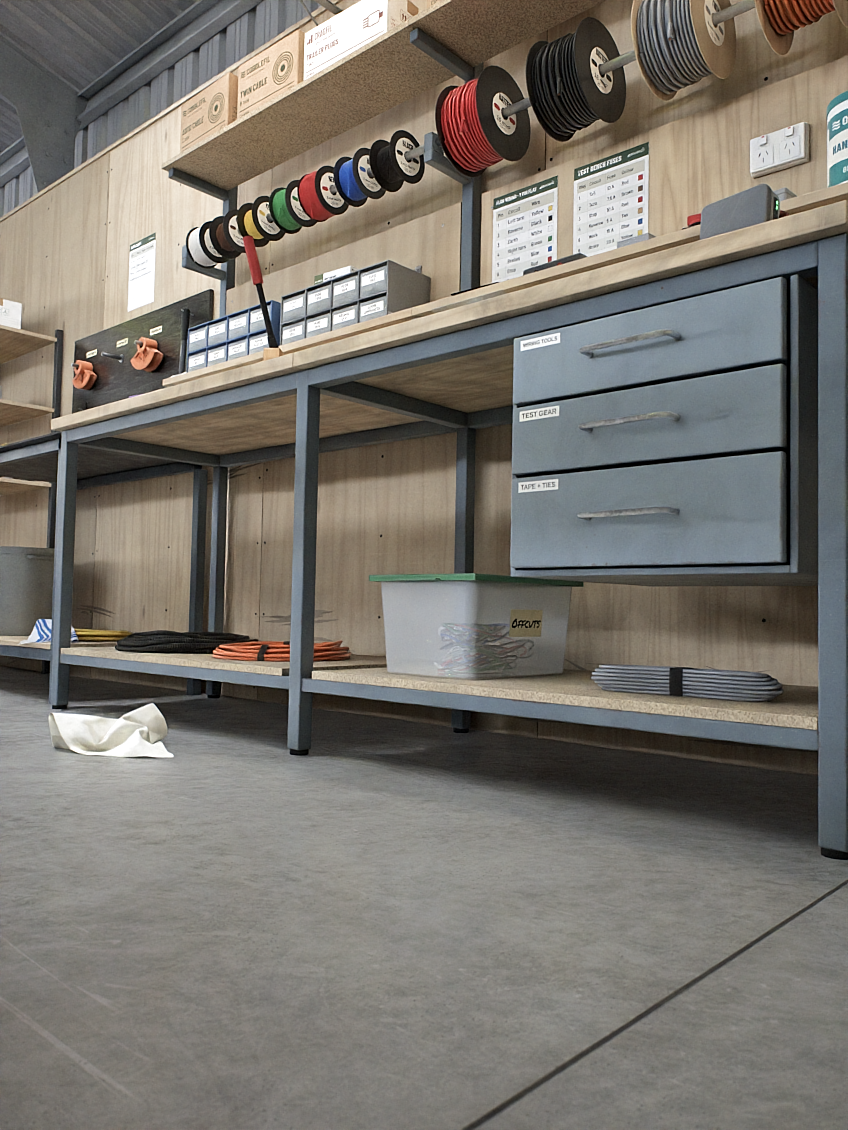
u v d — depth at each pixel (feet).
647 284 4.881
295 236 10.362
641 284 4.909
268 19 12.404
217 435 9.519
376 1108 1.972
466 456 8.167
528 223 7.837
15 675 13.401
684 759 6.848
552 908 3.331
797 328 4.349
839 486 4.159
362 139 9.668
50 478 13.216
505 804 5.115
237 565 10.805
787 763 6.338
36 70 15.144
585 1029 2.367
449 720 8.451
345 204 9.020
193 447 10.270
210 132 9.904
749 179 6.515
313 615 6.775
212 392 7.607
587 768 6.361
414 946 2.927
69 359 14.000
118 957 2.785
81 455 11.105
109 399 12.958
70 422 9.110
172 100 14.137
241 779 5.695
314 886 3.536
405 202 9.180
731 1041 2.317
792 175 6.305
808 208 5.560
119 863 3.795
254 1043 2.254
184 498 11.645
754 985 2.672
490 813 4.879
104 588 12.924
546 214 7.711
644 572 4.835
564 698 5.132
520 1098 2.024
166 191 12.310
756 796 5.491
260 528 10.537
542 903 3.386
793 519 4.316
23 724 8.048
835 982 2.706
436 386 7.247
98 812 4.714
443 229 8.519
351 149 9.780
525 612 6.458
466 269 8.296
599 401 4.992
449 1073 2.128
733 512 4.444
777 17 5.842
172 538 11.790
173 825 4.469
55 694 9.251
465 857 3.997
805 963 2.850
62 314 14.236
